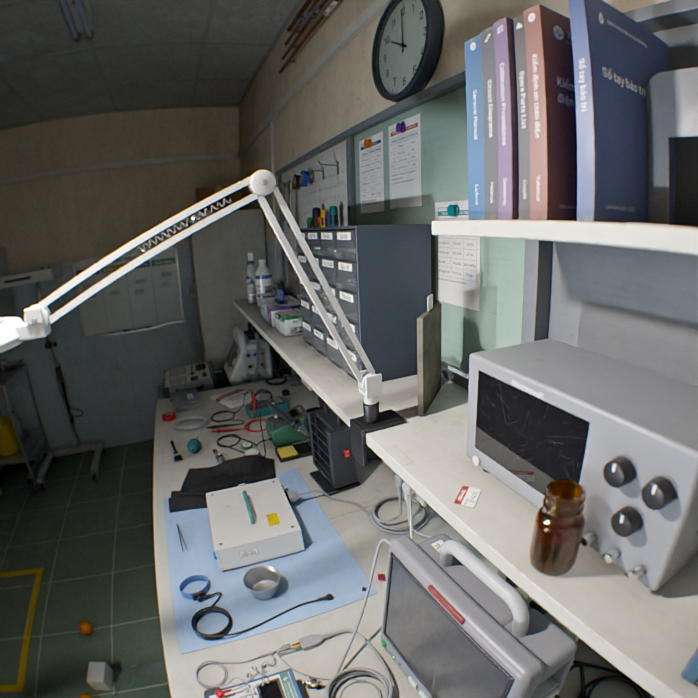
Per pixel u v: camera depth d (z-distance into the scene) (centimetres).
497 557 39.9
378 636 72.5
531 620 49.3
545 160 38.3
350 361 63.9
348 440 117.0
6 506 210.1
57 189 244.0
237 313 251.9
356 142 113.9
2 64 122.4
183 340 323.6
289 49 158.0
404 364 89.4
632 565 32.9
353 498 118.5
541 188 39.5
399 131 90.5
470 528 43.9
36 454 273.4
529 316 66.2
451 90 73.6
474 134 47.0
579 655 64.1
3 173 216.3
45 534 194.3
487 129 44.4
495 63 40.2
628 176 36.9
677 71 31.1
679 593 30.9
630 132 35.8
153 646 139.5
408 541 63.1
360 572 89.9
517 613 46.5
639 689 52.7
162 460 134.8
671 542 29.2
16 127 211.8
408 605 59.1
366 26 103.8
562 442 40.0
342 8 116.3
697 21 33.6
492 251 73.4
